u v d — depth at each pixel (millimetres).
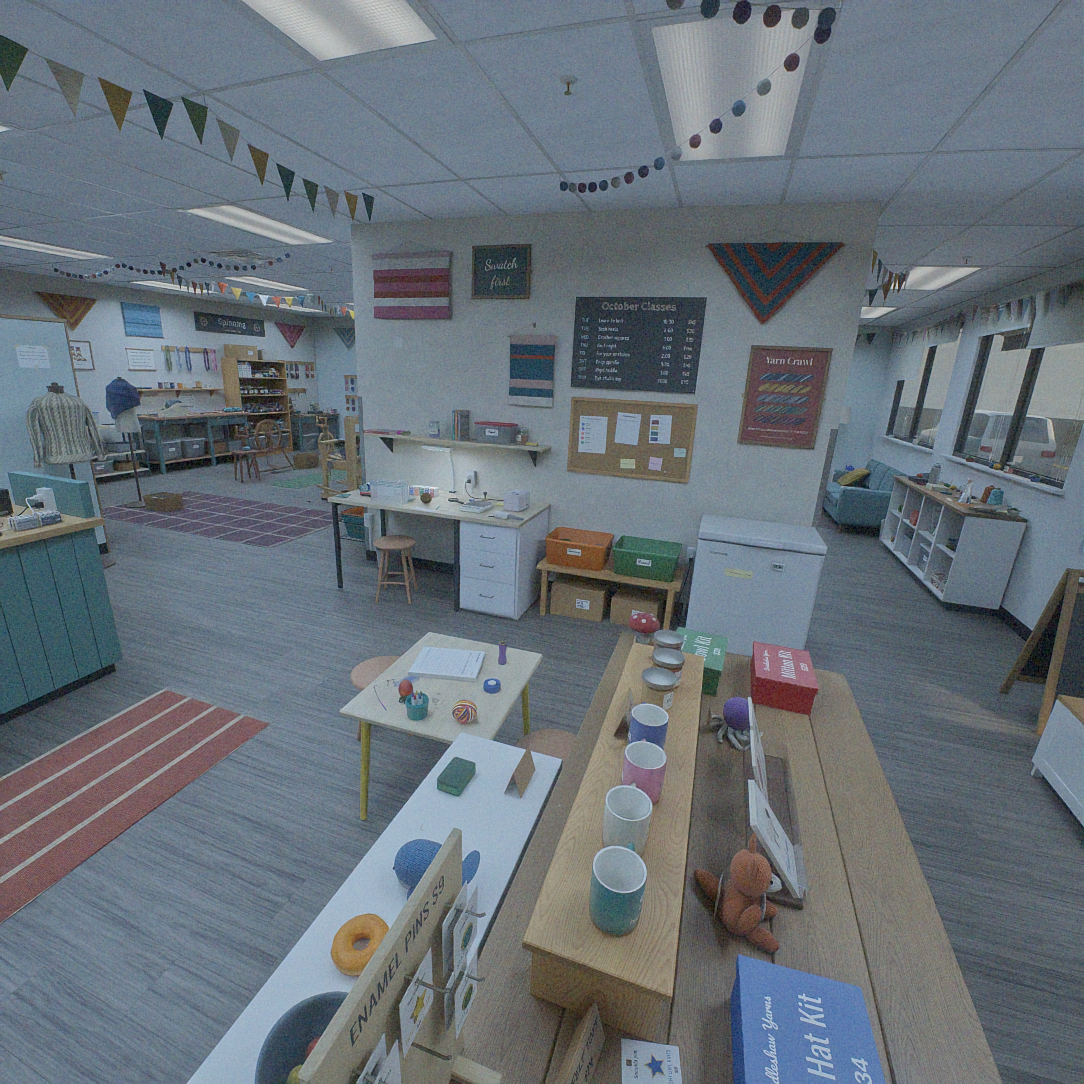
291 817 2057
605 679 1717
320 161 2855
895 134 2211
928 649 3701
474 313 3978
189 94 2143
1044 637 2929
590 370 3797
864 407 8655
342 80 2028
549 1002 803
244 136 2555
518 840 1158
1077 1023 1433
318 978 863
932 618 4233
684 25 1611
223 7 1602
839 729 1509
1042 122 1996
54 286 6973
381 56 1846
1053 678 2734
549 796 1324
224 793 2151
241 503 6719
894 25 1538
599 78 1946
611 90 2025
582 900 818
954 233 3472
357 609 3908
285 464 9593
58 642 2617
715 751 1397
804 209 3135
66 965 1473
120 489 7178
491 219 3749
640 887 743
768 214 3203
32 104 2226
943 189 2753
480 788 1302
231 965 1516
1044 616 2868
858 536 6614
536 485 4194
